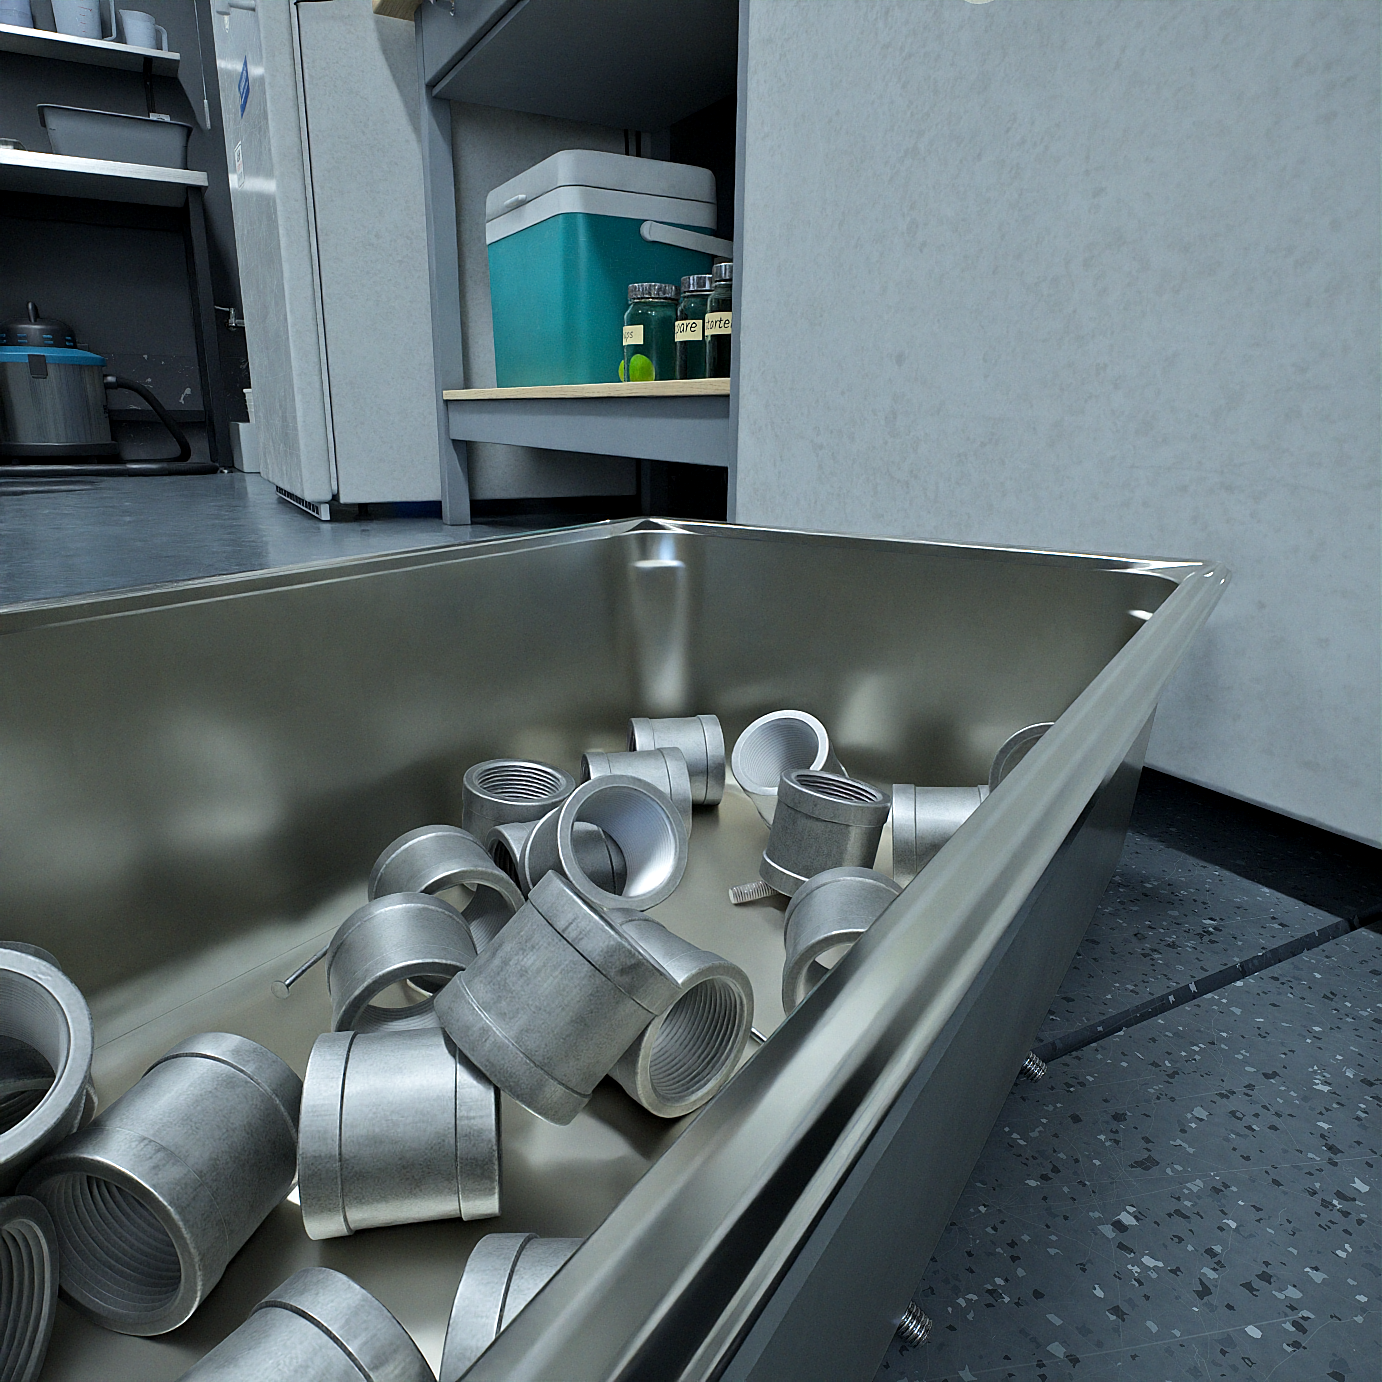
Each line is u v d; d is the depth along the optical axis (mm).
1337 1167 290
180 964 357
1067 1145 297
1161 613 319
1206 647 461
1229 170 425
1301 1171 288
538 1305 69
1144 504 480
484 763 457
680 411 1056
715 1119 88
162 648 342
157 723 343
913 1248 206
